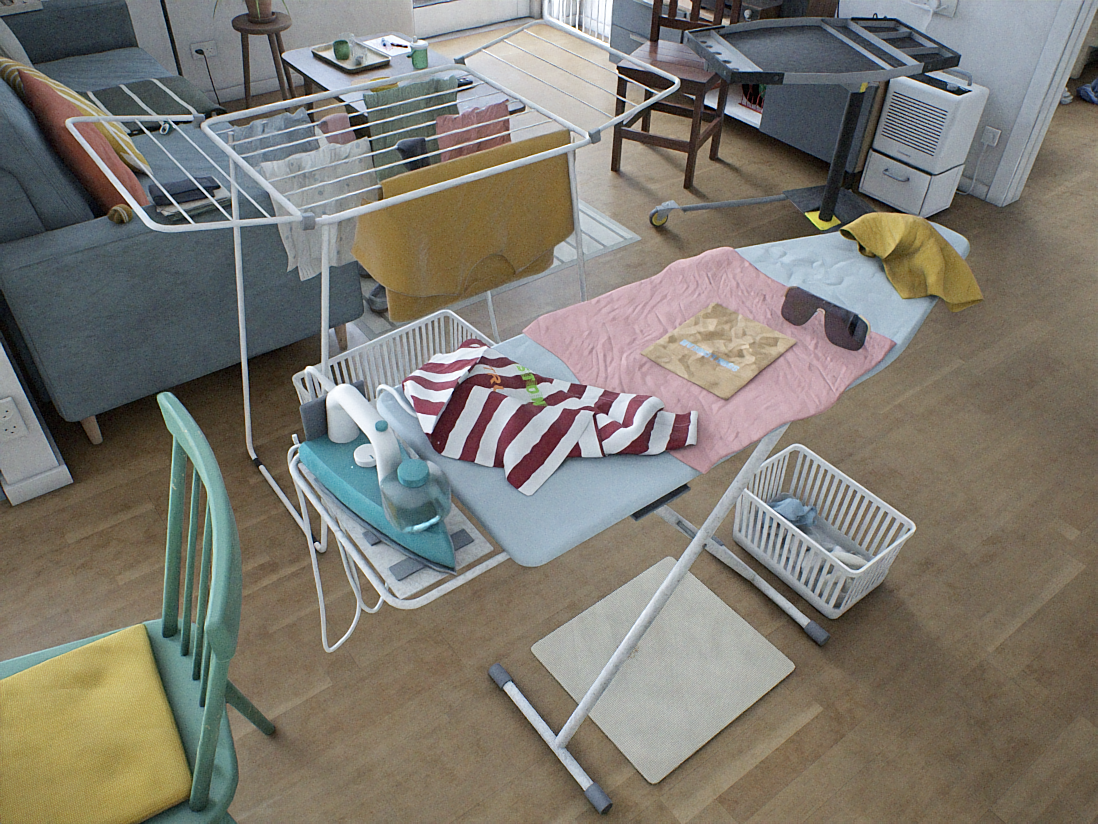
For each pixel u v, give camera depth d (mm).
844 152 3096
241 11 4080
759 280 1489
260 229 2301
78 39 3475
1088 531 2265
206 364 2423
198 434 1159
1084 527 2275
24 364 2427
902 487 2369
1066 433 2554
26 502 2246
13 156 2000
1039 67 3291
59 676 1335
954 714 1858
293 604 2028
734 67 2710
